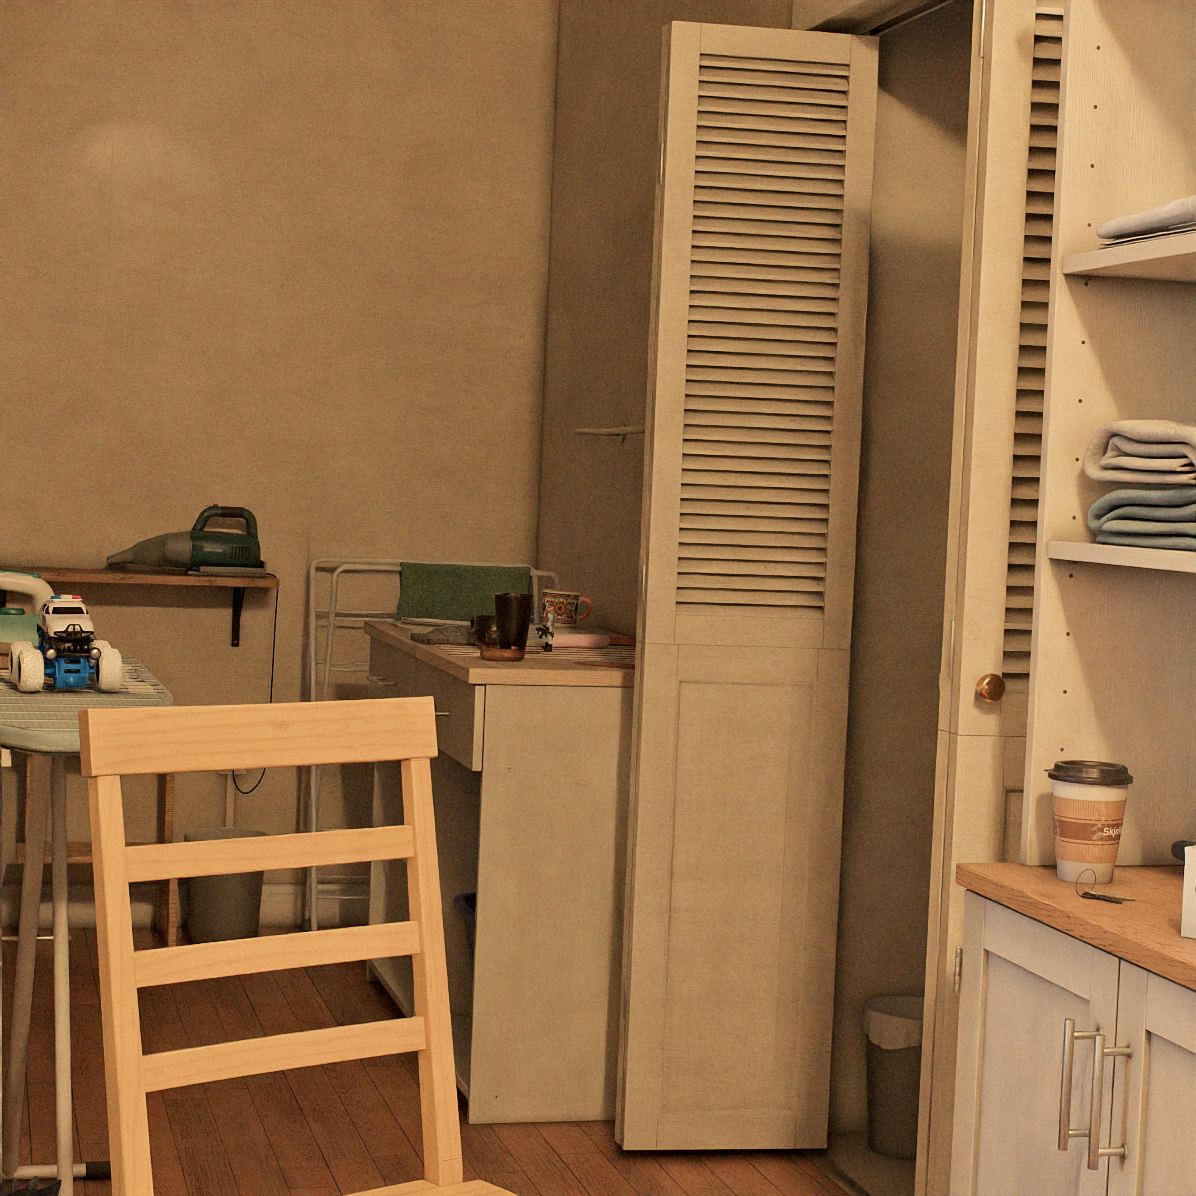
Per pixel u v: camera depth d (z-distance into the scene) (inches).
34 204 233.56
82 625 126.76
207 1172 158.13
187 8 236.04
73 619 127.02
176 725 93.04
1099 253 97.91
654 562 163.26
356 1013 206.00
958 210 172.33
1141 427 96.06
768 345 164.18
